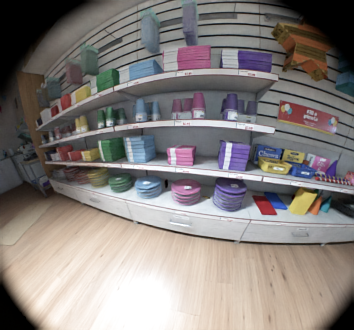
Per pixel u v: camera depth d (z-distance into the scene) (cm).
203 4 33.8
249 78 41.7
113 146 79.3
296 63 31.9
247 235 73.3
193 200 77.7
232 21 37.2
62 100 67.7
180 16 41.0
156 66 49.3
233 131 78.2
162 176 114.4
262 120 68.0
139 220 95.5
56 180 119.6
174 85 60.6
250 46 44.3
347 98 34.5
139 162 76.2
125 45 57.6
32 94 75.2
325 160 55.9
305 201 57.5
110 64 67.8
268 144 74.8
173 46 55.0
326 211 59.5
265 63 33.8
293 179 52.4
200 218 75.2
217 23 40.3
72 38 48.5
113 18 43.3
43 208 106.9
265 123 68.3
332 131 50.6
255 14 30.2
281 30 25.7
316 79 35.2
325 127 51.9
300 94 49.5
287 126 63.7
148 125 58.7
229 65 39.3
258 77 36.9
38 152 106.7
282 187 87.1
